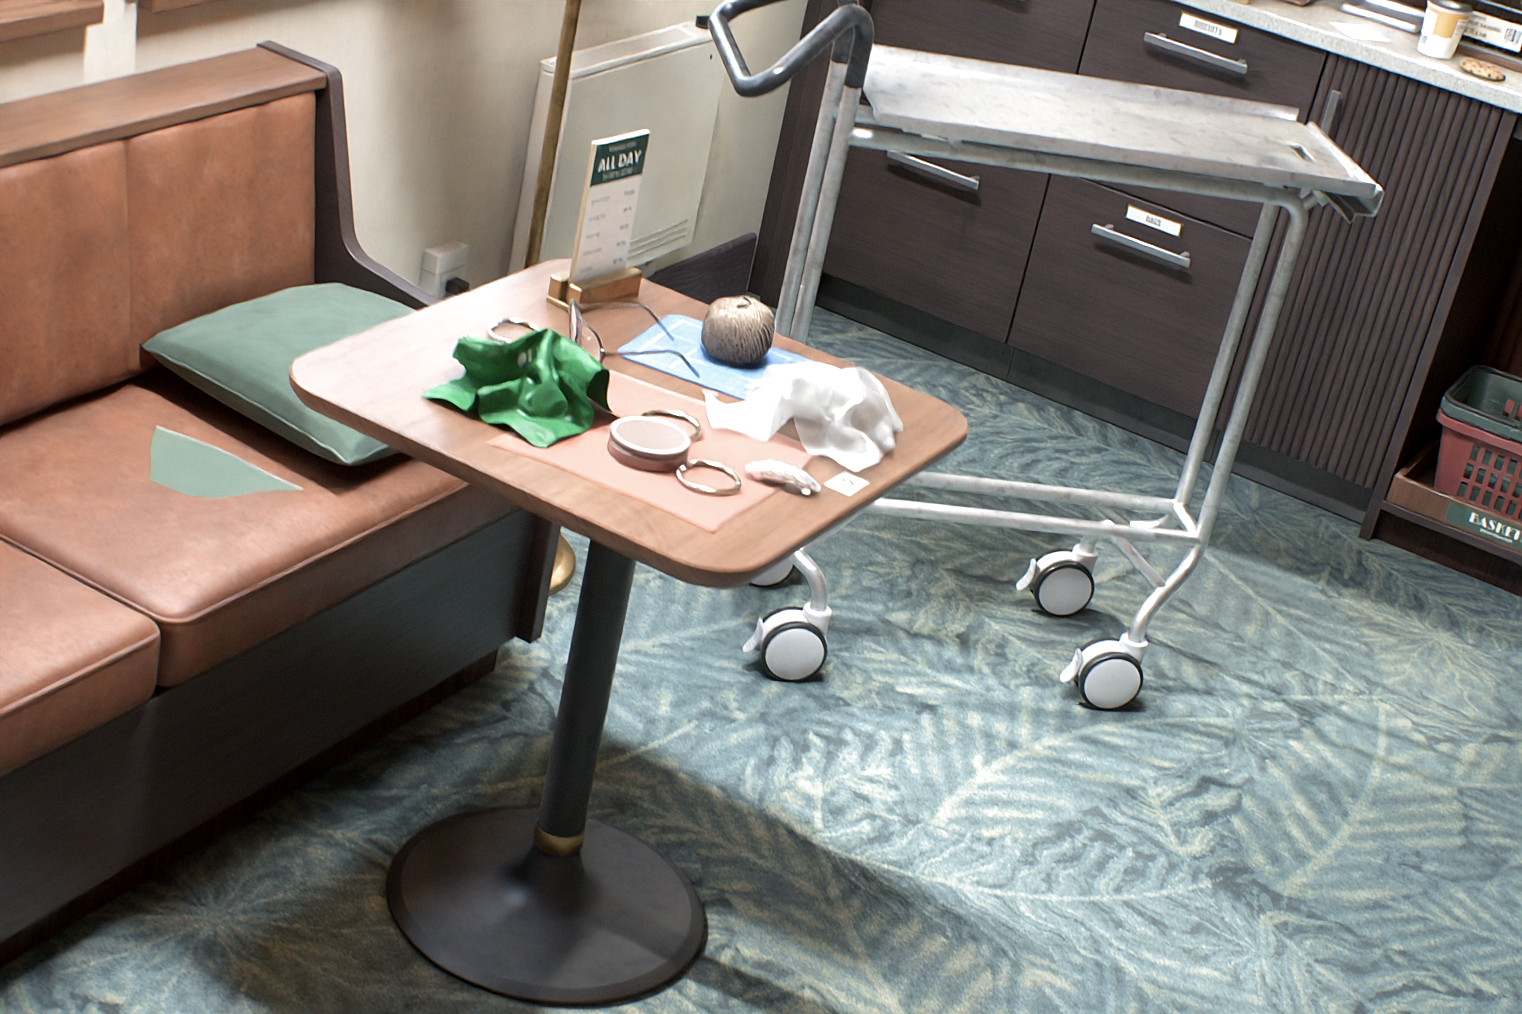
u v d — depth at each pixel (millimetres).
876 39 4922
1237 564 4510
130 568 2868
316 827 3238
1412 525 4688
